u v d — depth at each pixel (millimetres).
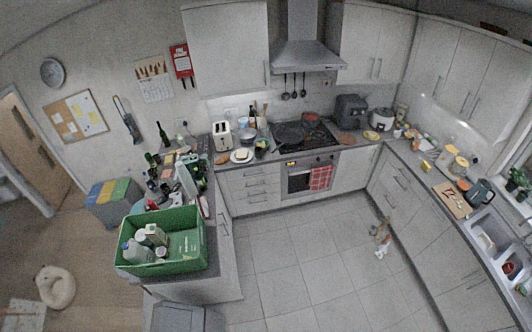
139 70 1462
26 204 2420
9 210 2268
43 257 1735
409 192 1652
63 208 2408
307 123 2013
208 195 1454
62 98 1345
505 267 841
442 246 1284
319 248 2020
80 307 1394
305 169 1924
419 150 1749
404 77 1712
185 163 1368
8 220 2090
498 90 843
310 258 1945
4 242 1746
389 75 1700
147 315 1478
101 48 1223
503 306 672
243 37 1260
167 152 1866
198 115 1923
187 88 1708
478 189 1137
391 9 1240
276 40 1595
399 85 2142
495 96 877
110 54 1285
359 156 1981
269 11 1408
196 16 1085
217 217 1402
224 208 1866
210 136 2025
